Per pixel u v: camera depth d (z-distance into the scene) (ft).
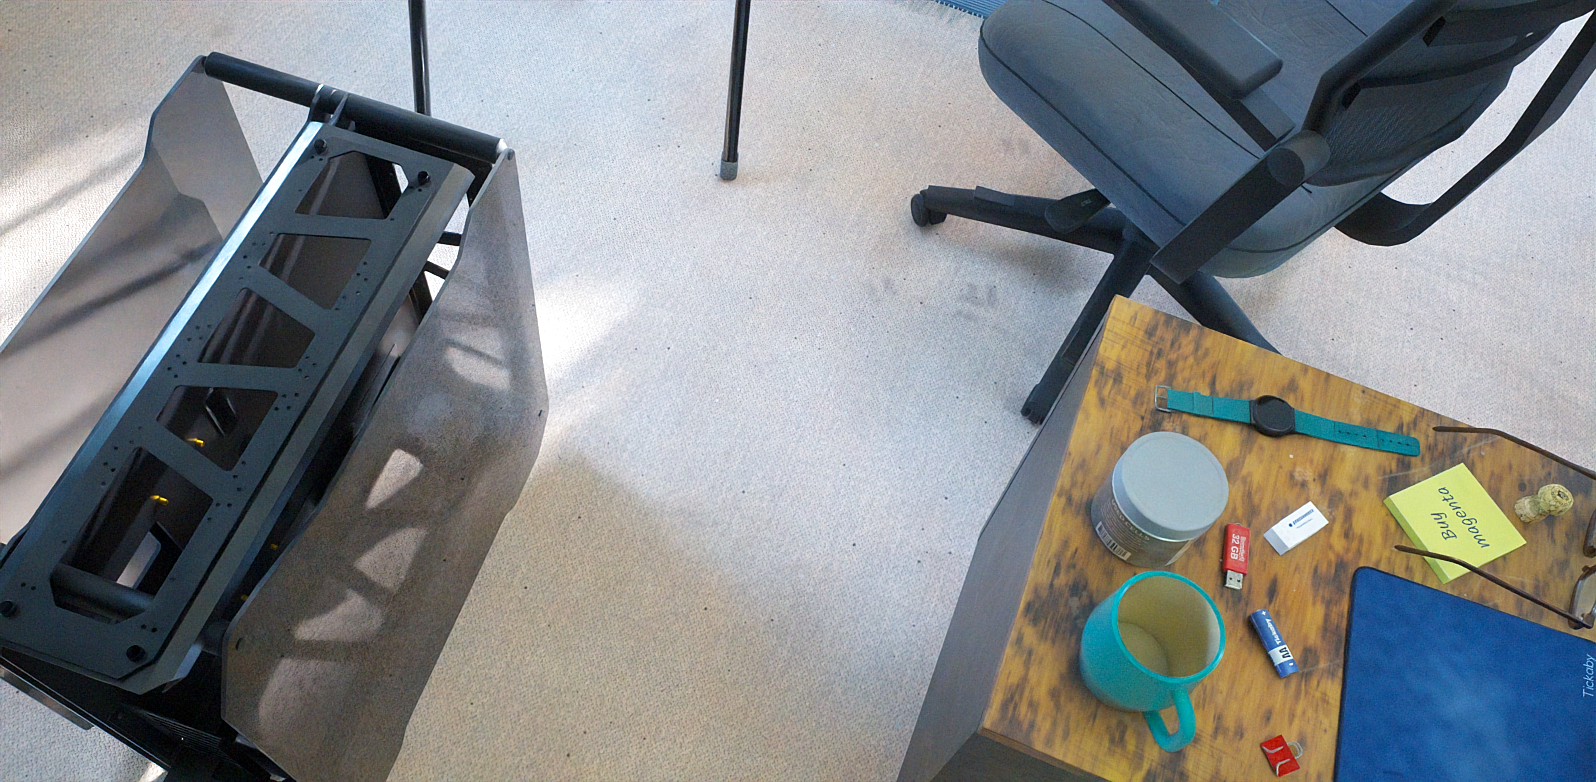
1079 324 5.335
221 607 2.951
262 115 5.987
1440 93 3.662
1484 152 6.539
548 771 4.542
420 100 5.818
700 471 5.212
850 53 6.523
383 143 3.669
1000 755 2.986
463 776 4.509
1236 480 3.216
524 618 4.827
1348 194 4.270
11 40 6.097
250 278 3.375
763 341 5.566
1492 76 3.714
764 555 5.043
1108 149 4.322
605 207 5.876
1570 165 6.542
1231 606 3.035
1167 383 3.352
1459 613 3.063
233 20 6.283
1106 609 2.719
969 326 5.700
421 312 4.841
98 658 2.826
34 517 3.039
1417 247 6.166
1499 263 6.157
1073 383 3.709
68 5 6.243
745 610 4.918
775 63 6.442
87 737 4.471
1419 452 3.298
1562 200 6.409
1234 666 2.957
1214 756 2.842
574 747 4.594
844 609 4.954
